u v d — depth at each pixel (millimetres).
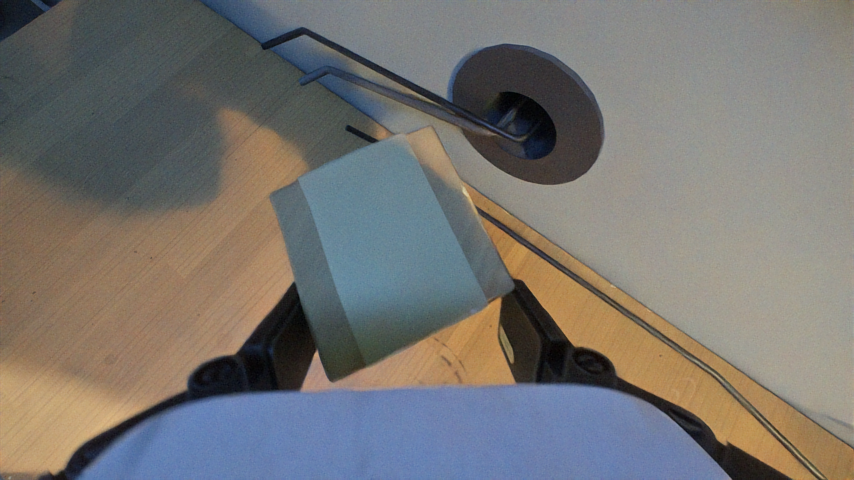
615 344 287
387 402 51
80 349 281
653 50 127
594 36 137
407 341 101
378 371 278
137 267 302
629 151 174
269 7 304
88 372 275
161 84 362
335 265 105
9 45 376
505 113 242
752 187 146
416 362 281
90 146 339
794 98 112
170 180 328
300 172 333
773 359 243
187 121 349
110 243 308
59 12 391
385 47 238
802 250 156
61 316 288
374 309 102
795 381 247
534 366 92
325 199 110
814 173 126
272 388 87
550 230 304
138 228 313
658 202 190
